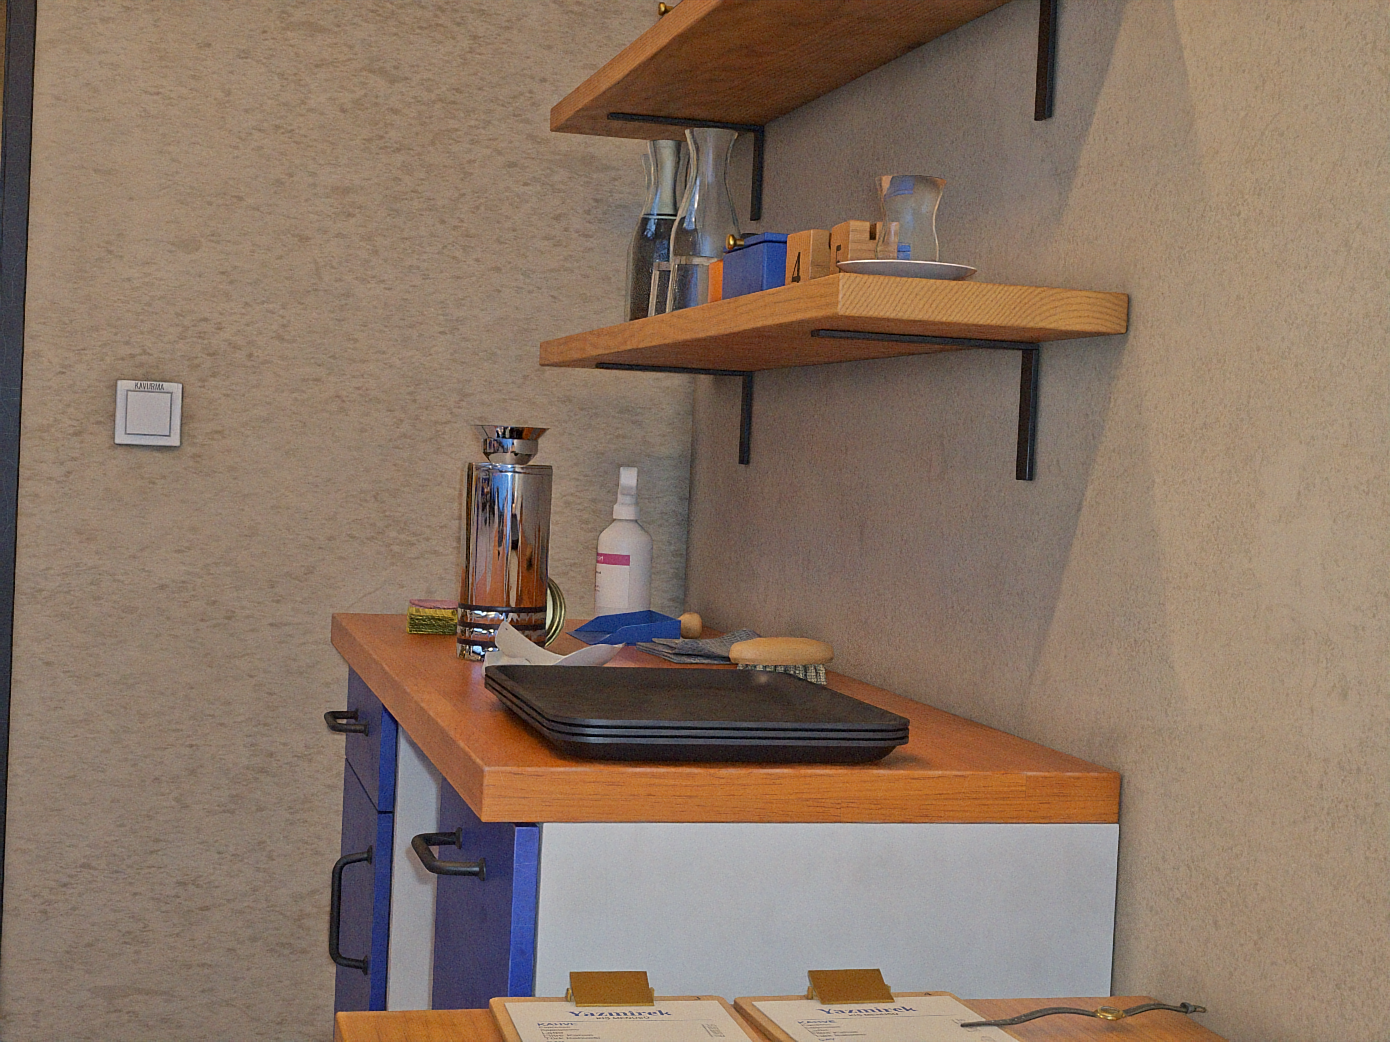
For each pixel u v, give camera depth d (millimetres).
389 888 2370
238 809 2815
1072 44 1757
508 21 2863
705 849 1531
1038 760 1657
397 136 2832
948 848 1578
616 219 2911
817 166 2429
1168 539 1557
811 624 2385
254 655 2812
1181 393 1546
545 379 2895
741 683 1919
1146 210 1613
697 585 2886
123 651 2770
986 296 1600
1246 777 1434
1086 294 1620
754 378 2651
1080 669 1695
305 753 2834
